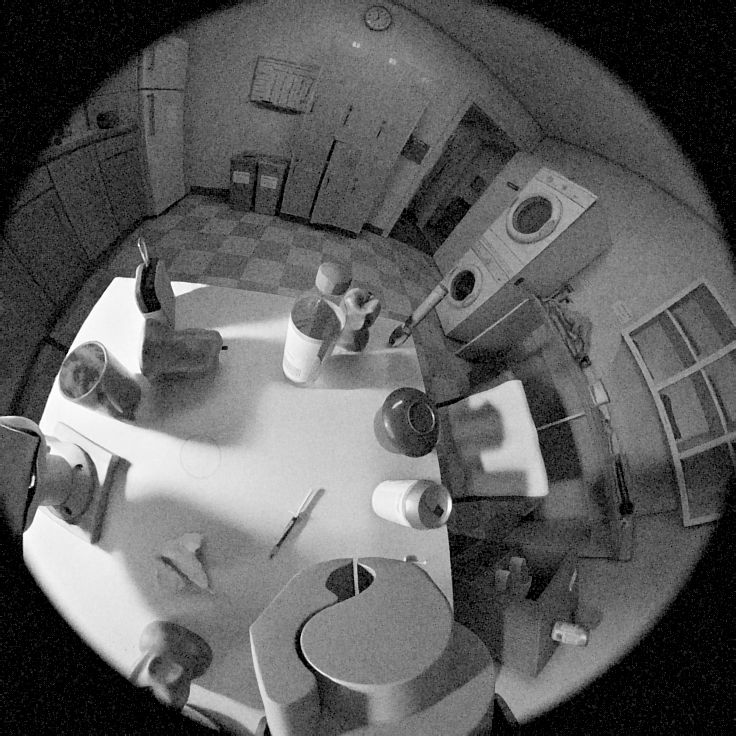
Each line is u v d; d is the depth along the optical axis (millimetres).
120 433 167
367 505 280
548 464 1264
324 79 654
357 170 1405
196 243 1209
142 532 129
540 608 227
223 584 146
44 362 372
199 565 122
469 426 598
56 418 108
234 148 1204
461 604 443
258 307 361
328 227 1964
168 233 1125
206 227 1328
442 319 1952
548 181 802
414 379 442
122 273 819
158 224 1111
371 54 491
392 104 864
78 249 469
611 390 885
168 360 193
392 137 1128
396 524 280
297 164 1283
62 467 77
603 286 929
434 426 286
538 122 867
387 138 1137
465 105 945
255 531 202
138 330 233
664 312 441
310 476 270
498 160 2544
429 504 200
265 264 1400
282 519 225
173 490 178
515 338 1651
